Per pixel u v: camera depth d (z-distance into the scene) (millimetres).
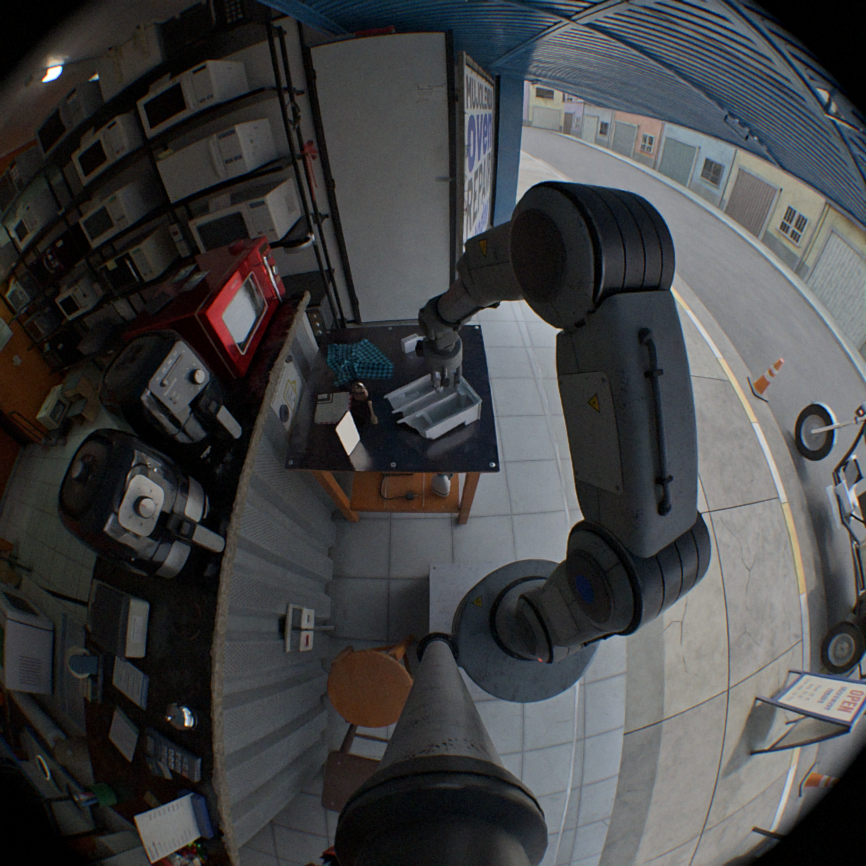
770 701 571
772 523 1333
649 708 939
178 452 642
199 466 758
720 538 1382
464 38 931
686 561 189
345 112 1161
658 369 169
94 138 570
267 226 1375
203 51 489
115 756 252
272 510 1022
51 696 336
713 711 787
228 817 252
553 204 164
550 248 180
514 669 537
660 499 189
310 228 1549
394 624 1365
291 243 1489
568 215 158
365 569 1523
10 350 1398
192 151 910
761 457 1633
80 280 1366
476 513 1658
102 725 300
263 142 1141
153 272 1475
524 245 206
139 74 408
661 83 588
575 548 258
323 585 1440
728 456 1683
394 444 1041
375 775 57
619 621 201
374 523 1657
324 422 1101
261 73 857
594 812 622
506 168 2943
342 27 773
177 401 593
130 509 408
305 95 1049
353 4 483
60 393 2038
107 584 537
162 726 362
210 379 701
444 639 586
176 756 305
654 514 189
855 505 798
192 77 567
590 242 156
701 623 1132
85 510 350
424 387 1101
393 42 793
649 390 178
